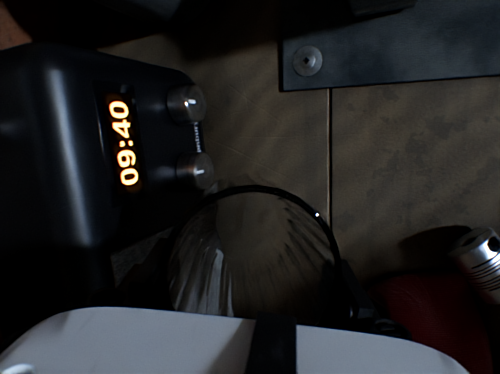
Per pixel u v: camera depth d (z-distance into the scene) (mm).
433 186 248
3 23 272
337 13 248
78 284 178
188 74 303
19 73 164
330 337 79
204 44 293
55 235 174
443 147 242
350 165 267
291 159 283
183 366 65
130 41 318
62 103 167
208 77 296
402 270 266
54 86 165
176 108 234
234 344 72
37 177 170
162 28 302
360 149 262
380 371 71
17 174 175
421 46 232
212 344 72
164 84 236
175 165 243
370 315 115
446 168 243
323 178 276
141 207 210
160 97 231
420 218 255
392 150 254
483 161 234
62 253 176
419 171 250
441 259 255
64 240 174
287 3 259
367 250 273
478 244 218
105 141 185
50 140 167
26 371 63
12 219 182
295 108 274
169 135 238
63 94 167
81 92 174
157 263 127
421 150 247
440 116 239
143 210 211
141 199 210
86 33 334
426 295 256
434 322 246
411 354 77
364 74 248
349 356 73
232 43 284
